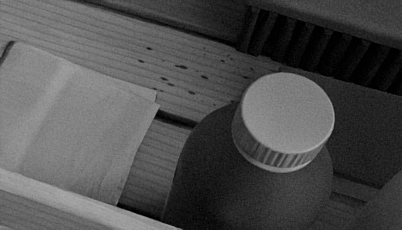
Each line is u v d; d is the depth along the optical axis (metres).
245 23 0.526
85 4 0.595
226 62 0.548
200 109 0.534
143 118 0.527
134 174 0.517
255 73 0.542
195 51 0.554
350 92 0.495
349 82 0.533
